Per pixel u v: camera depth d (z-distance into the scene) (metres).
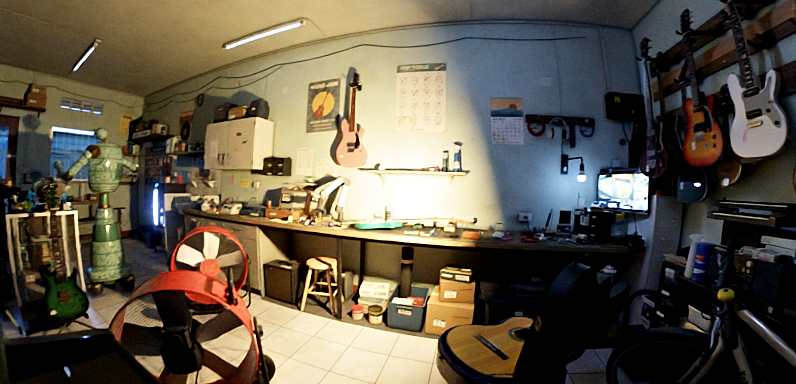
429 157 2.410
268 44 2.745
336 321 2.045
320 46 2.735
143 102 3.966
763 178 0.667
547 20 2.023
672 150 1.358
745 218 0.631
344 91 2.649
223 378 0.975
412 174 2.458
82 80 2.687
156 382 0.312
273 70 2.930
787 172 0.520
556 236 1.918
